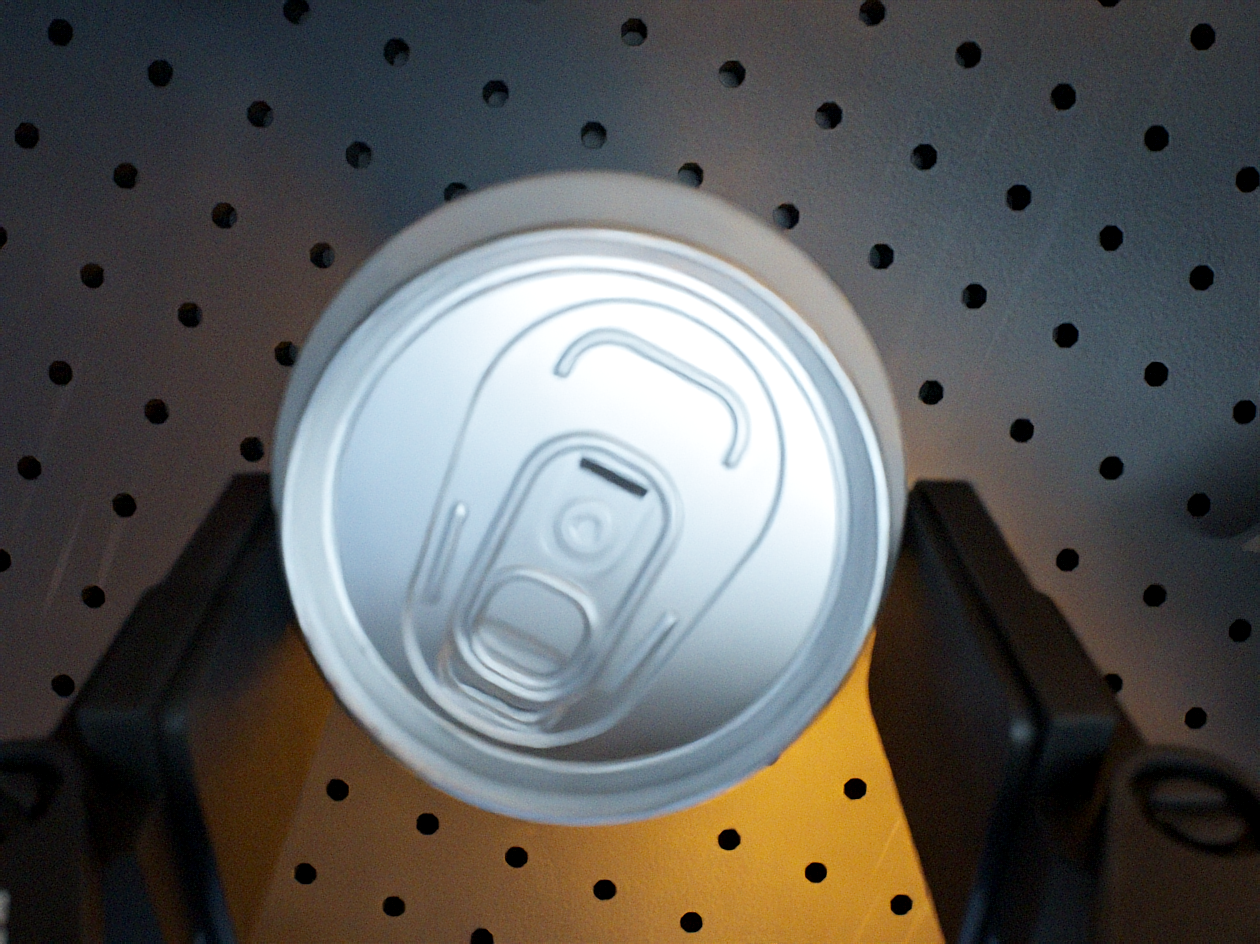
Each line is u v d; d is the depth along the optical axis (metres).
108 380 0.258
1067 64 0.249
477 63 0.248
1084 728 0.078
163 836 0.081
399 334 0.093
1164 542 0.266
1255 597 0.268
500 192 0.101
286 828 0.106
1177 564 0.267
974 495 0.107
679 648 0.095
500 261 0.090
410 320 0.093
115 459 0.261
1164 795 0.075
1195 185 0.253
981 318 0.257
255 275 0.254
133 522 0.263
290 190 0.252
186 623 0.087
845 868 0.278
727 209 0.102
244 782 0.093
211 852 0.086
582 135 0.259
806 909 0.280
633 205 0.097
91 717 0.077
